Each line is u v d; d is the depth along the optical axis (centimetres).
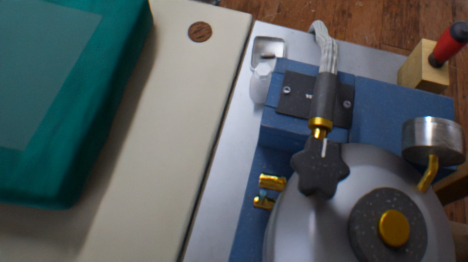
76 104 52.2
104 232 51.8
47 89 52.5
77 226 51.7
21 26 57.6
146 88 63.5
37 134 49.4
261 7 171.9
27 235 50.4
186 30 70.6
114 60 56.8
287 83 49.5
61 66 54.6
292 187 37.3
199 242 53.7
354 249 30.5
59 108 51.6
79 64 55.4
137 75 64.5
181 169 57.5
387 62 74.4
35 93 52.2
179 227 53.4
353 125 48.0
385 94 51.1
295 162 30.9
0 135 48.5
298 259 33.1
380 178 36.8
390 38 172.9
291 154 52.8
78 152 49.9
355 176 36.6
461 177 84.1
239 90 66.9
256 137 62.8
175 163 57.8
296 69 51.2
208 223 55.1
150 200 54.7
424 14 183.5
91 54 56.5
